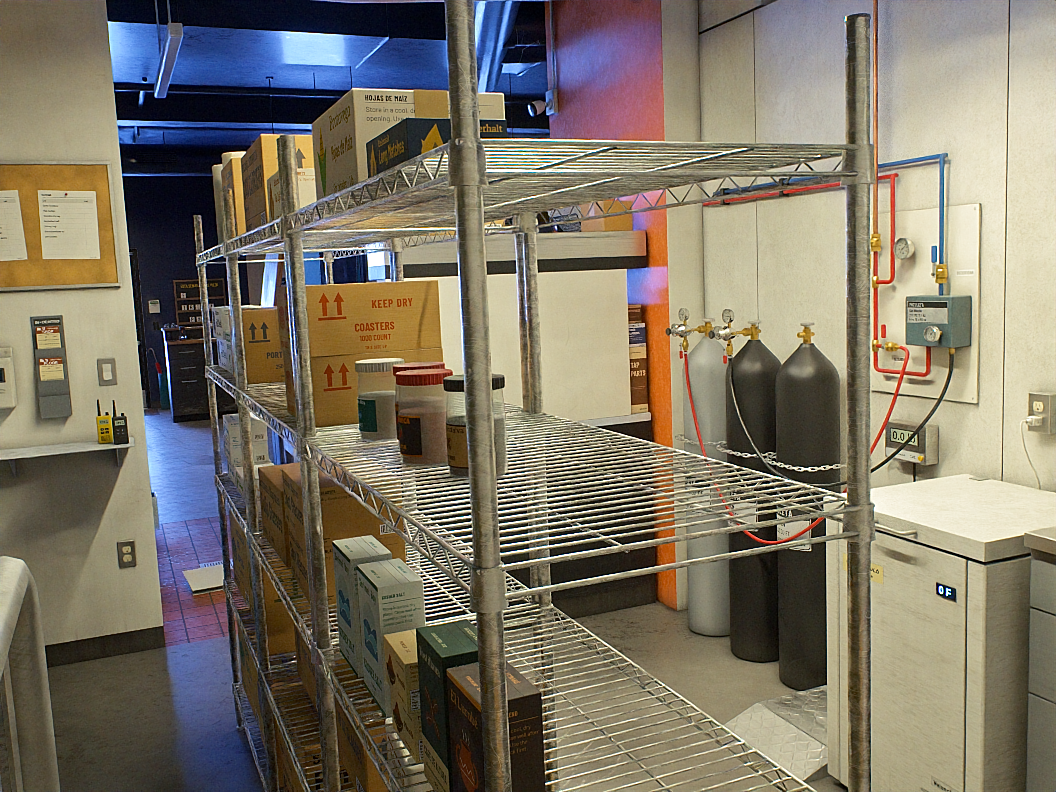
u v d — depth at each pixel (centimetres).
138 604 429.7
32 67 394.1
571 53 501.5
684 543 451.0
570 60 503.2
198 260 329.3
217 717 362.0
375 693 149.0
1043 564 231.6
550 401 433.6
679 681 376.0
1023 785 247.7
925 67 314.4
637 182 129.5
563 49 509.5
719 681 374.4
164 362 1325.6
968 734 244.4
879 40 331.6
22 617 48.3
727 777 303.8
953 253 309.1
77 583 419.0
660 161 107.0
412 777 156.9
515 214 181.4
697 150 96.8
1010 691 242.5
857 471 104.5
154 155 1041.1
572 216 500.6
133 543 425.8
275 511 230.7
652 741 329.1
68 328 408.3
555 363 432.8
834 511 103.2
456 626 124.4
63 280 404.5
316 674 176.9
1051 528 235.1
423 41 604.9
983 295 301.4
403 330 183.9
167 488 785.9
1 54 389.4
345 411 180.7
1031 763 239.7
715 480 120.2
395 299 182.7
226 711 366.8
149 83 747.7
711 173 93.2
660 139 429.9
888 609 266.7
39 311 403.4
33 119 396.0
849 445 104.9
